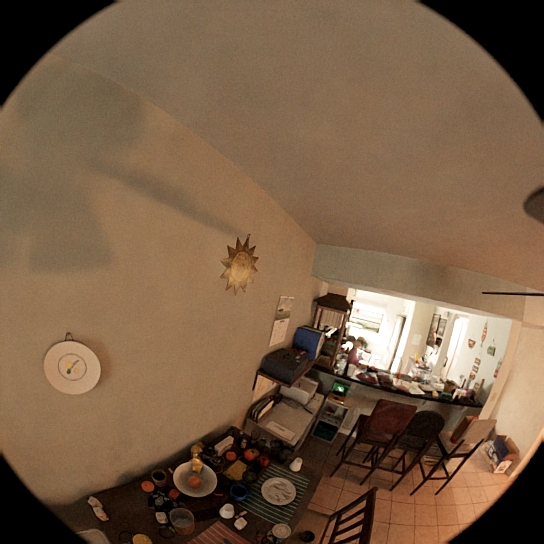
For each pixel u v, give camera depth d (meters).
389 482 0.903
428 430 0.820
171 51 0.169
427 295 1.285
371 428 1.091
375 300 5.430
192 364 0.766
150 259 0.537
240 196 0.840
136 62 0.168
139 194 0.449
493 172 0.215
